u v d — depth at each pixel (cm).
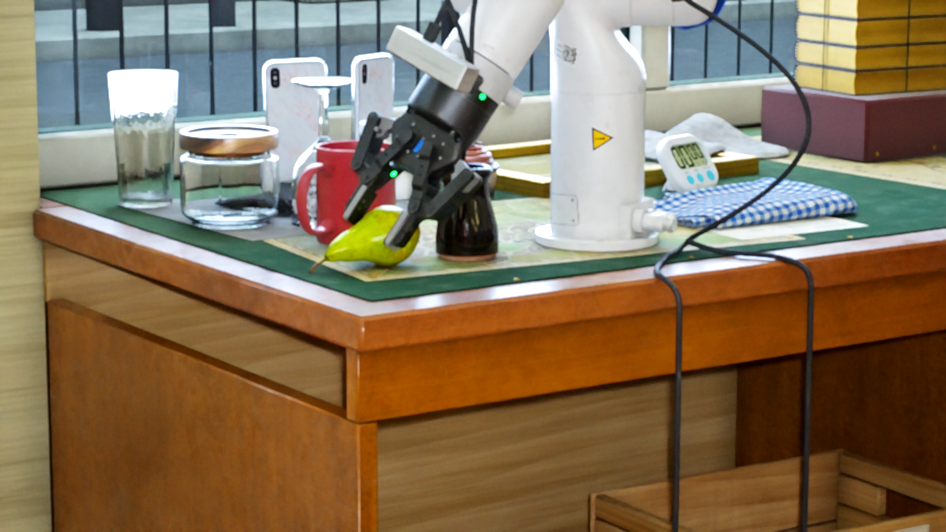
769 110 312.1
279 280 223.9
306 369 286.7
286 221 254.6
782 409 318.4
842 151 301.6
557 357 223.5
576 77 236.5
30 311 266.5
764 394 321.2
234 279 226.2
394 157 226.9
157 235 247.8
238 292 225.7
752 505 288.0
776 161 300.7
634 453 317.5
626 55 236.8
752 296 232.9
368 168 228.0
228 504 234.5
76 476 264.4
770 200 256.0
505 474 305.9
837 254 238.5
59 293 266.9
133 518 253.1
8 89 260.9
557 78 238.4
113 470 256.1
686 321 231.7
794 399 316.2
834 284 238.7
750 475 287.0
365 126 229.4
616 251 238.0
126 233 248.9
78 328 259.9
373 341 208.7
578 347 224.7
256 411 227.7
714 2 235.5
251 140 247.7
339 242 226.2
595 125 236.7
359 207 228.0
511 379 220.9
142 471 250.1
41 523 271.3
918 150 303.4
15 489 268.8
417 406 215.4
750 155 291.8
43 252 265.7
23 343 266.6
